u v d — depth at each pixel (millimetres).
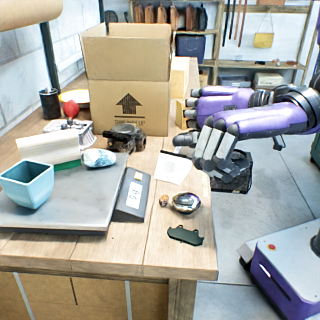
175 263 621
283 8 3893
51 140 764
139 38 948
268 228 1972
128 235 690
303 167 2655
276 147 886
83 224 646
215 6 3967
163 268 619
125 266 625
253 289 1570
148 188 823
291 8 3886
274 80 4084
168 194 829
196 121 932
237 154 2229
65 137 779
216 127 562
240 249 1623
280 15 3961
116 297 873
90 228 647
